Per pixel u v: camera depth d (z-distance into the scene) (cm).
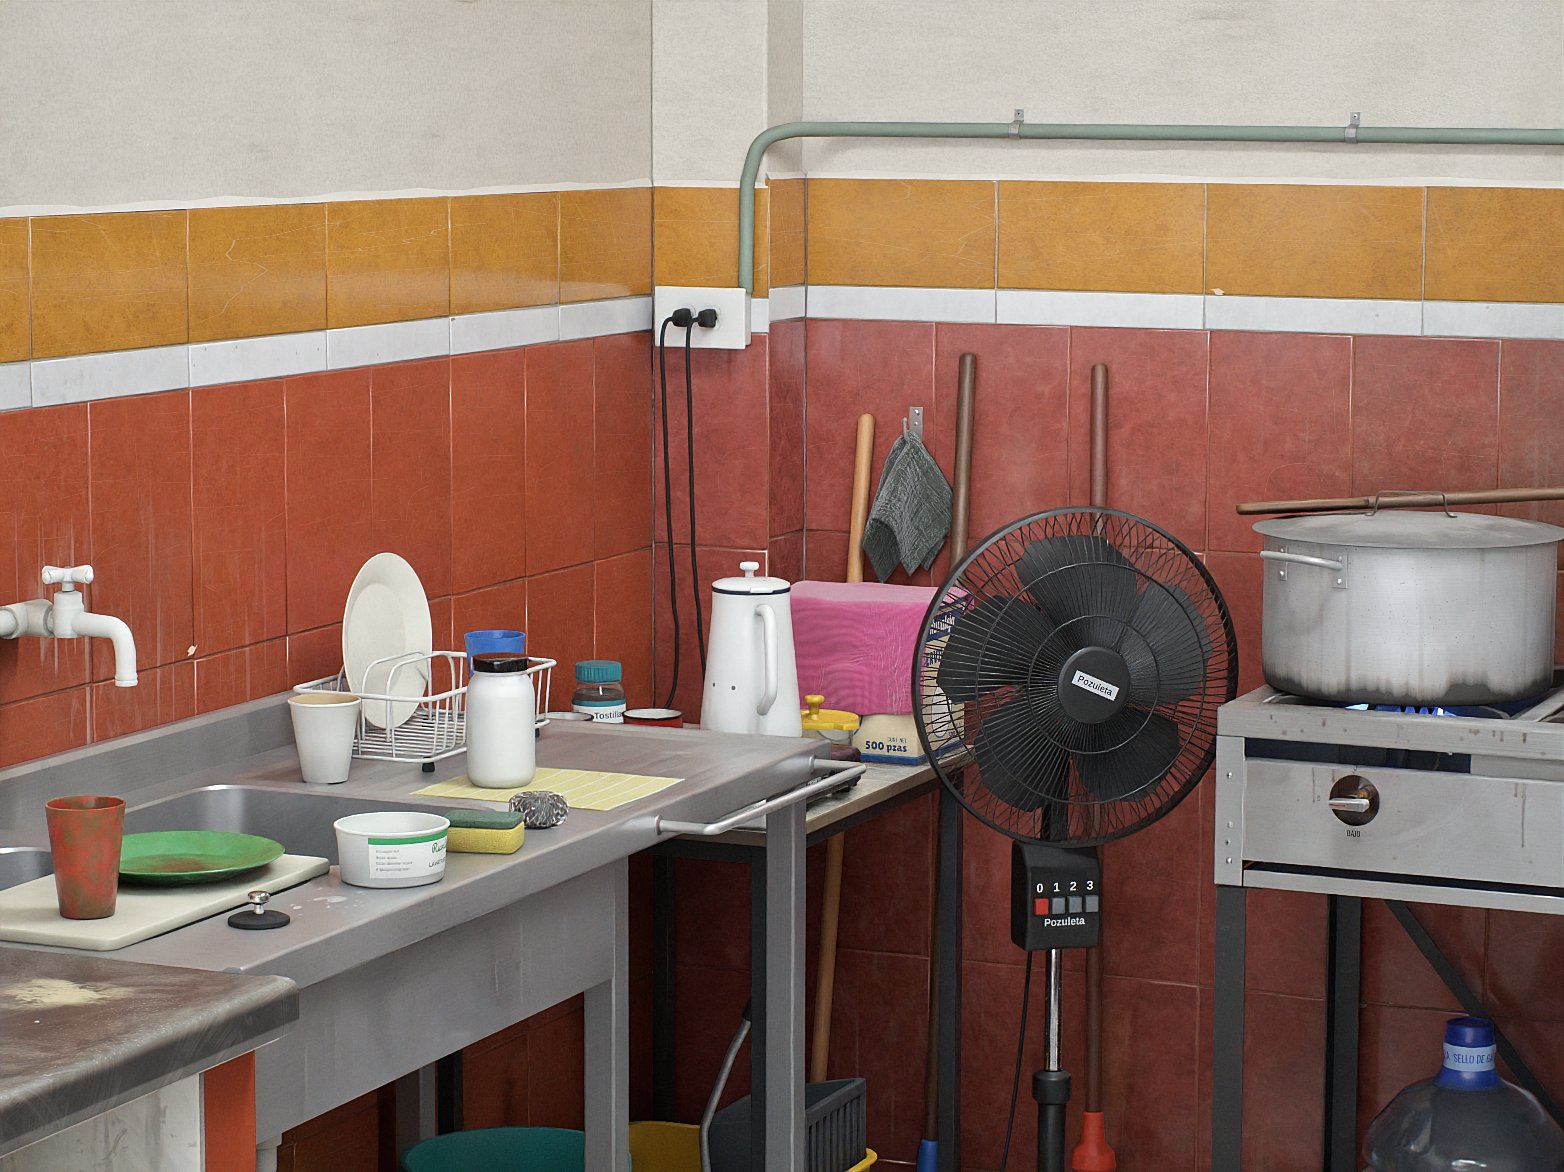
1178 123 520.4
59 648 411.0
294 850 423.6
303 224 452.4
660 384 541.7
